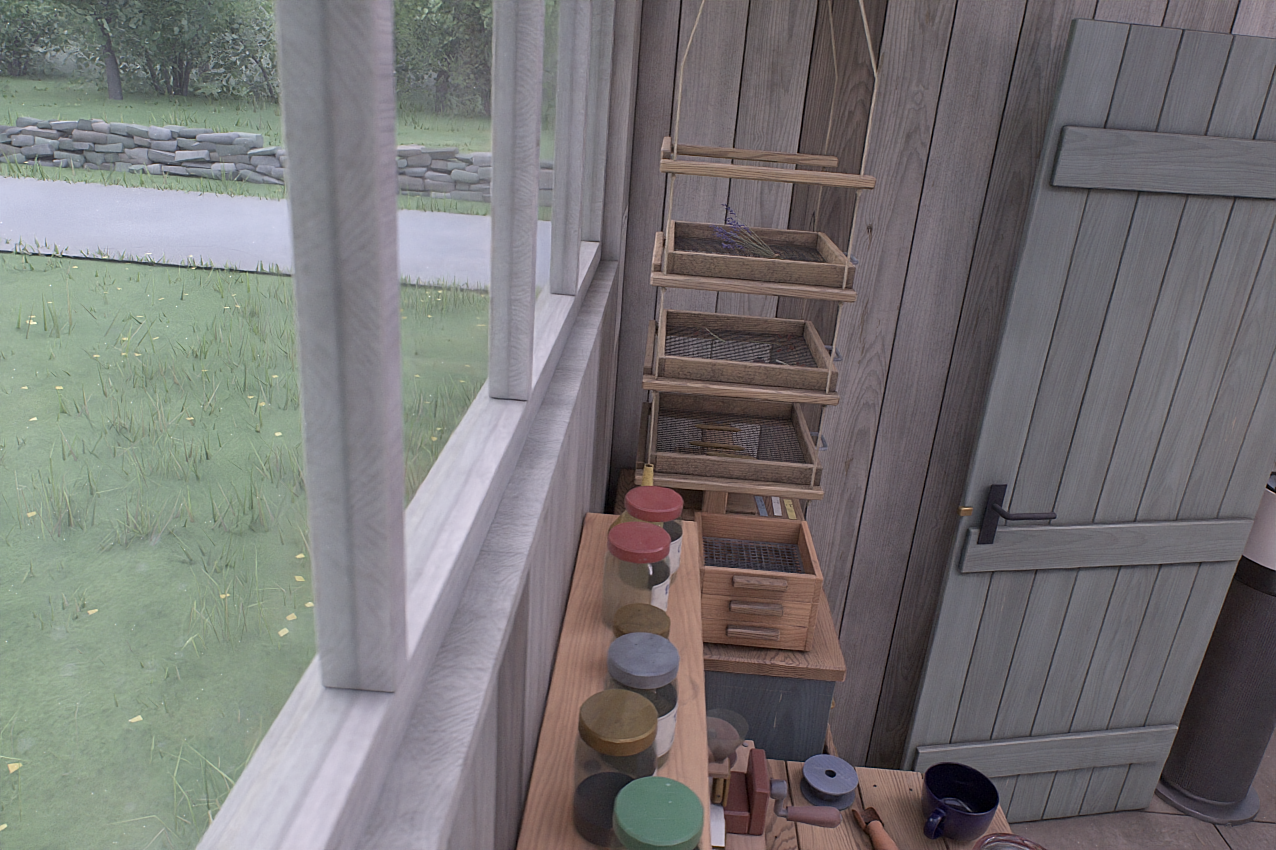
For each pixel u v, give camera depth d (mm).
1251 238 1910
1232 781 2520
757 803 1244
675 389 1378
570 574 1182
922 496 2262
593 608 1121
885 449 2218
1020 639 2212
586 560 1228
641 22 1892
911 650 2427
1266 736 2476
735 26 1885
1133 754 2429
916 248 2037
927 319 2095
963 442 2203
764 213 2022
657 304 2109
